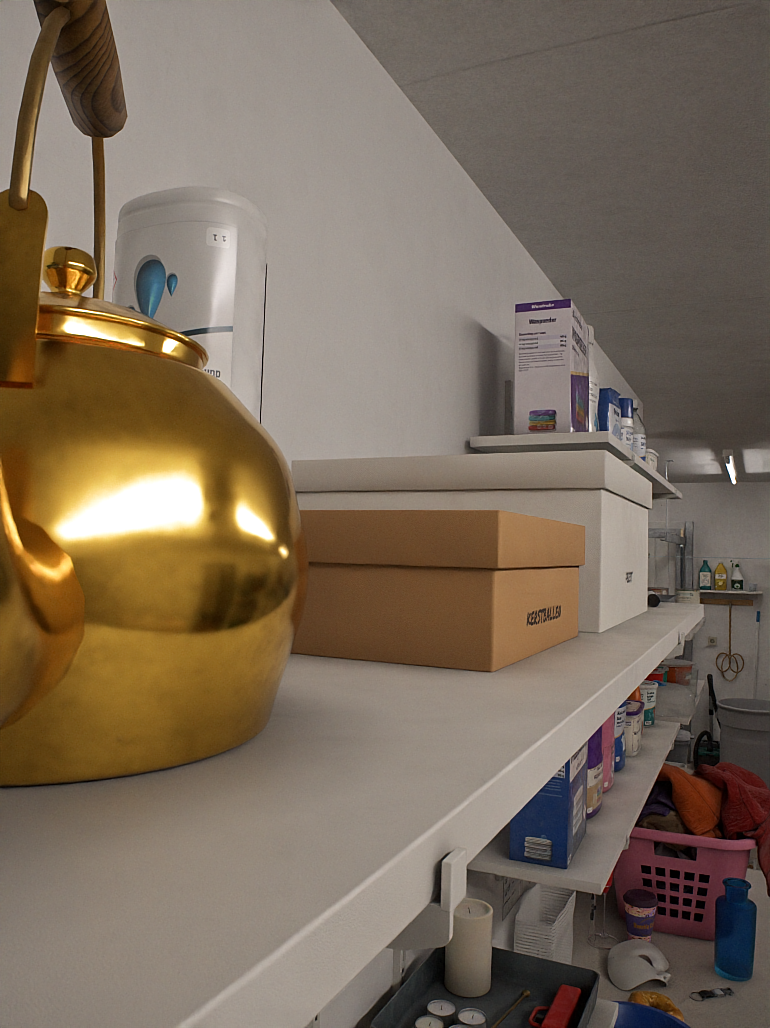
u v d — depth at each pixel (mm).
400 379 1123
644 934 1825
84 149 593
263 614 238
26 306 207
